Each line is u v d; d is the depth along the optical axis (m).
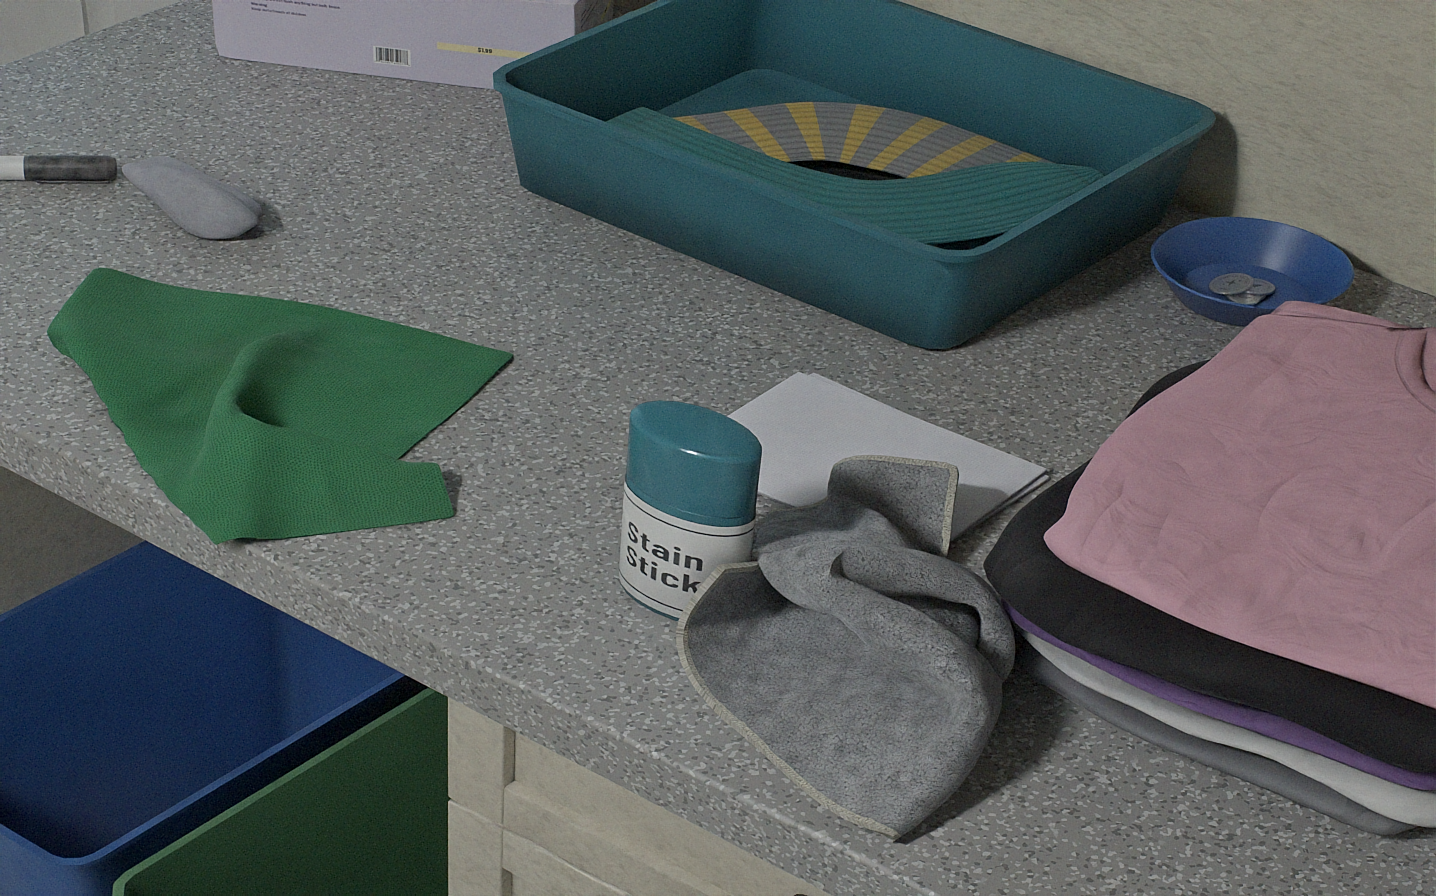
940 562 1.214
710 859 1.302
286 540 1.306
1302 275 1.558
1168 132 1.588
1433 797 1.146
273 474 1.319
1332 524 1.207
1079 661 1.215
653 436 1.202
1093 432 1.424
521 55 1.689
